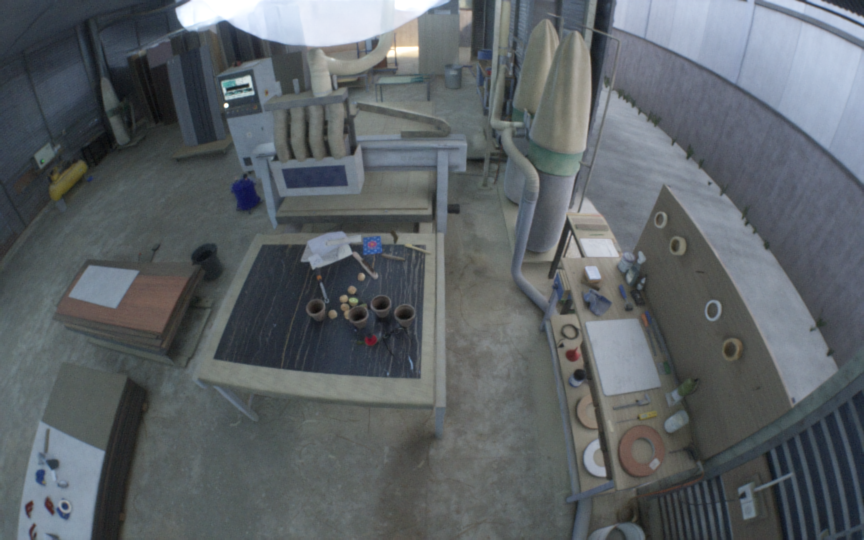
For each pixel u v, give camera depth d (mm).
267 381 1634
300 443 2182
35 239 4011
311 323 1918
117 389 1875
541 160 2691
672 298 1781
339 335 1865
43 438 1295
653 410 1511
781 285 3145
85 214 4500
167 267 2713
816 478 528
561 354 2526
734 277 3298
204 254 3362
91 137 6247
